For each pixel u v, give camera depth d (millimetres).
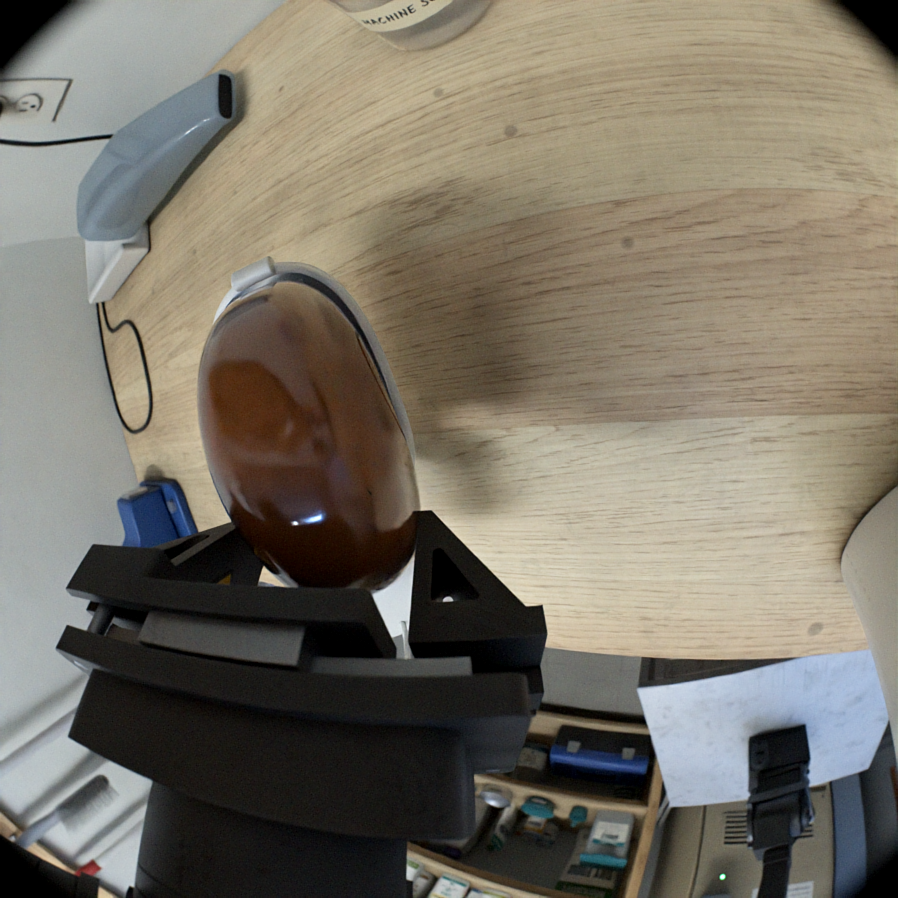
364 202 206
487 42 139
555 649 1391
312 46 175
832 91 71
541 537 228
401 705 50
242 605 65
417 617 89
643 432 183
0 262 279
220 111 197
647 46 109
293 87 194
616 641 228
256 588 68
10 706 255
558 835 1115
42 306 367
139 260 338
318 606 65
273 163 224
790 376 140
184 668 54
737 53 89
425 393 232
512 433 216
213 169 252
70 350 426
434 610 90
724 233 134
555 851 1043
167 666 53
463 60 149
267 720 51
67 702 354
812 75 73
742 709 389
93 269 371
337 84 182
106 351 471
